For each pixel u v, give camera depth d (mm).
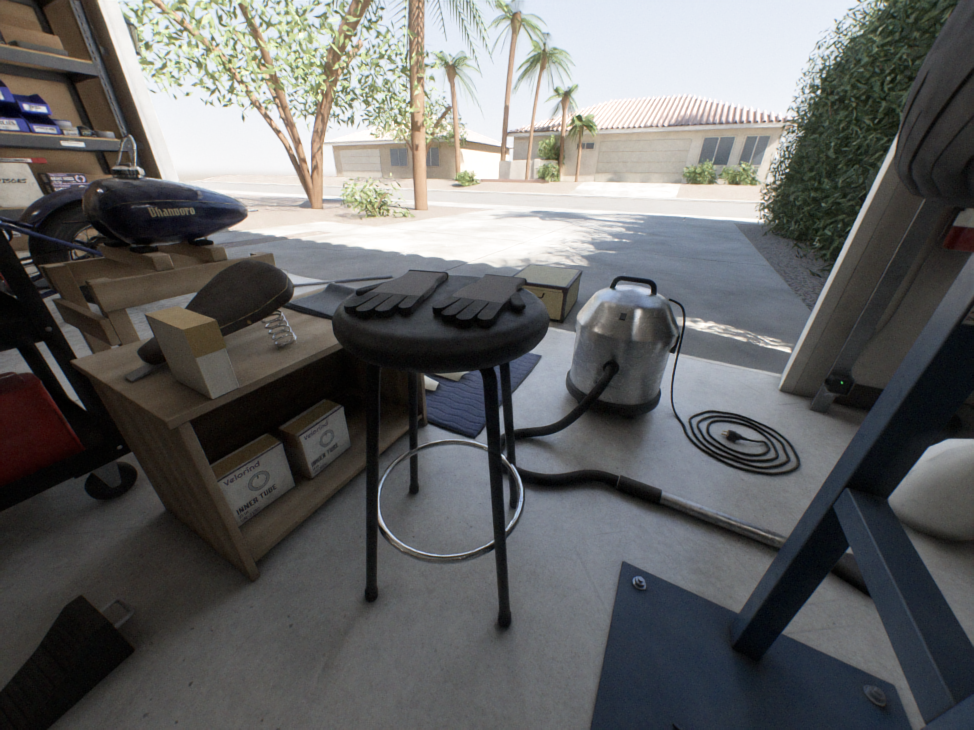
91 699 591
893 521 413
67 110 2871
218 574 778
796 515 936
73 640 587
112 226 899
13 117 2406
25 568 784
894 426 412
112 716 573
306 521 900
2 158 2338
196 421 929
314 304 1018
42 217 1821
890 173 1109
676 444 1180
